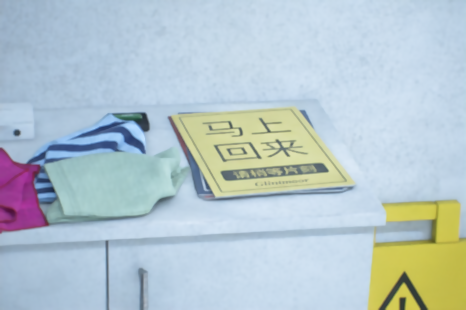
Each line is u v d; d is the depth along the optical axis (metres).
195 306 1.834
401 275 2.319
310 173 1.896
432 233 2.325
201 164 1.910
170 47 2.099
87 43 2.071
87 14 2.051
